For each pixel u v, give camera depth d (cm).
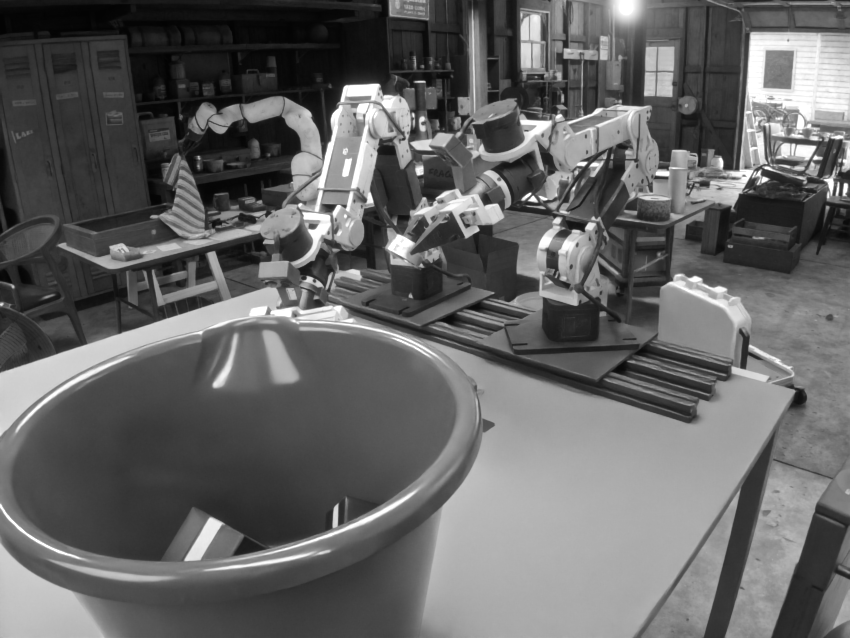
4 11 362.3
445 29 691.1
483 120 78.7
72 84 378.5
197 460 58.3
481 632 53.3
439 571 60.8
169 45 438.6
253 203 339.3
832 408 256.9
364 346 57.1
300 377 60.0
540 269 100.0
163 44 434.9
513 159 81.4
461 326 120.2
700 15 908.6
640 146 100.4
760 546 182.4
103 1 370.5
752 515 97.6
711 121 946.3
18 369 109.2
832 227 573.9
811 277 429.2
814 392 271.4
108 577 28.3
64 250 275.0
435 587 58.7
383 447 57.7
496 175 82.9
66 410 47.0
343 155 97.5
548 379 99.2
